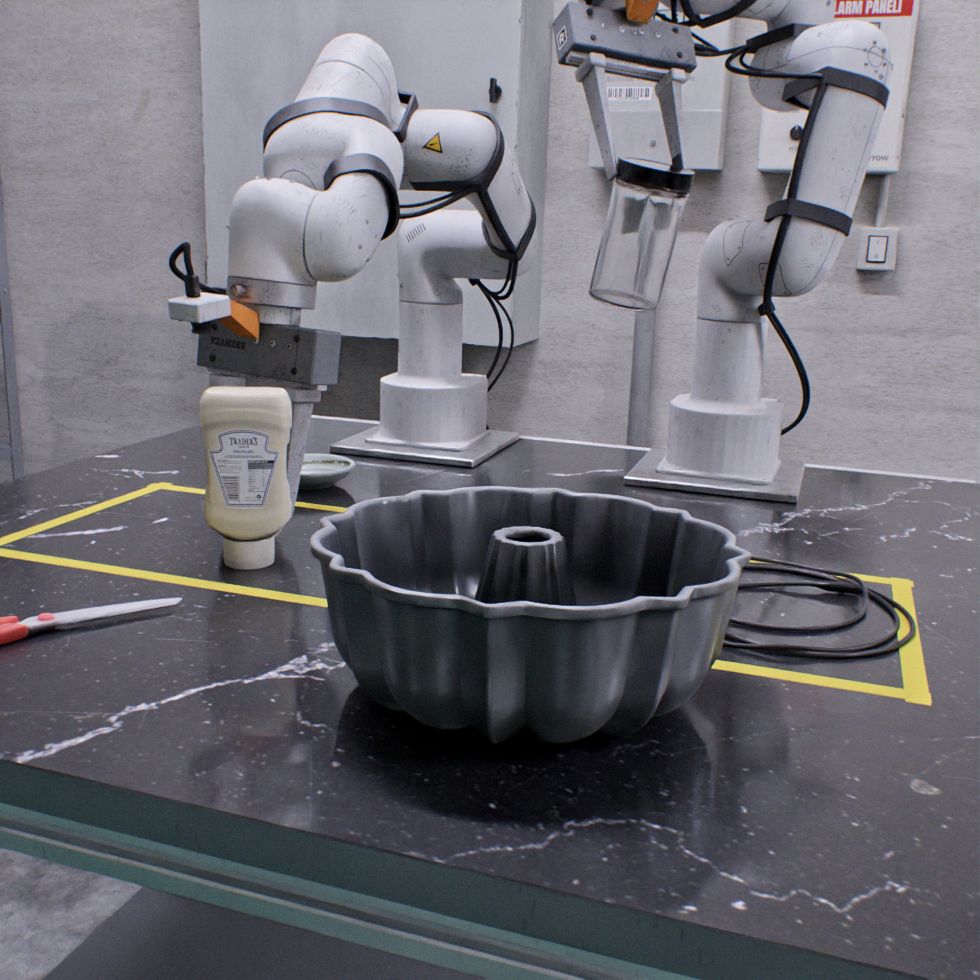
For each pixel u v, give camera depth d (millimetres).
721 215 2169
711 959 448
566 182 2257
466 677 552
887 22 1929
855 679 694
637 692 563
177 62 2488
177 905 1390
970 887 477
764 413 1178
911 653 739
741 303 1165
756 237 1094
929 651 745
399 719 619
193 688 651
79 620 738
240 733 597
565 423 2378
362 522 709
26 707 620
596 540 759
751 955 441
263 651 709
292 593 819
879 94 1038
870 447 2177
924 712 650
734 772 571
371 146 919
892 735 619
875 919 453
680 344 2255
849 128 1036
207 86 2228
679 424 1205
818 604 831
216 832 523
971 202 2017
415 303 1284
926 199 2041
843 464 2202
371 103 992
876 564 936
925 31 1978
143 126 2555
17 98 2653
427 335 1288
